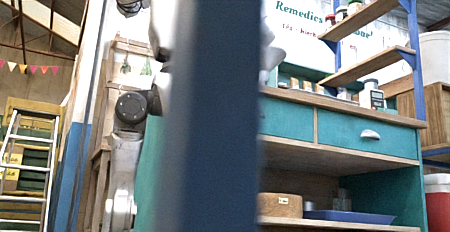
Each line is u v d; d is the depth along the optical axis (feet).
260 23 0.399
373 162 5.565
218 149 0.346
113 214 3.286
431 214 5.712
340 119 5.146
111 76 11.397
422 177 5.554
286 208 4.590
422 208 5.430
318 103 4.924
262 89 0.382
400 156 5.461
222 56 0.370
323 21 15.602
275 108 4.741
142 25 12.194
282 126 4.724
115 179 3.560
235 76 0.371
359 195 6.550
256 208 0.349
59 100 30.688
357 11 6.774
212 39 0.370
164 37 3.777
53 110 12.745
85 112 10.223
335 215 4.915
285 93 4.738
